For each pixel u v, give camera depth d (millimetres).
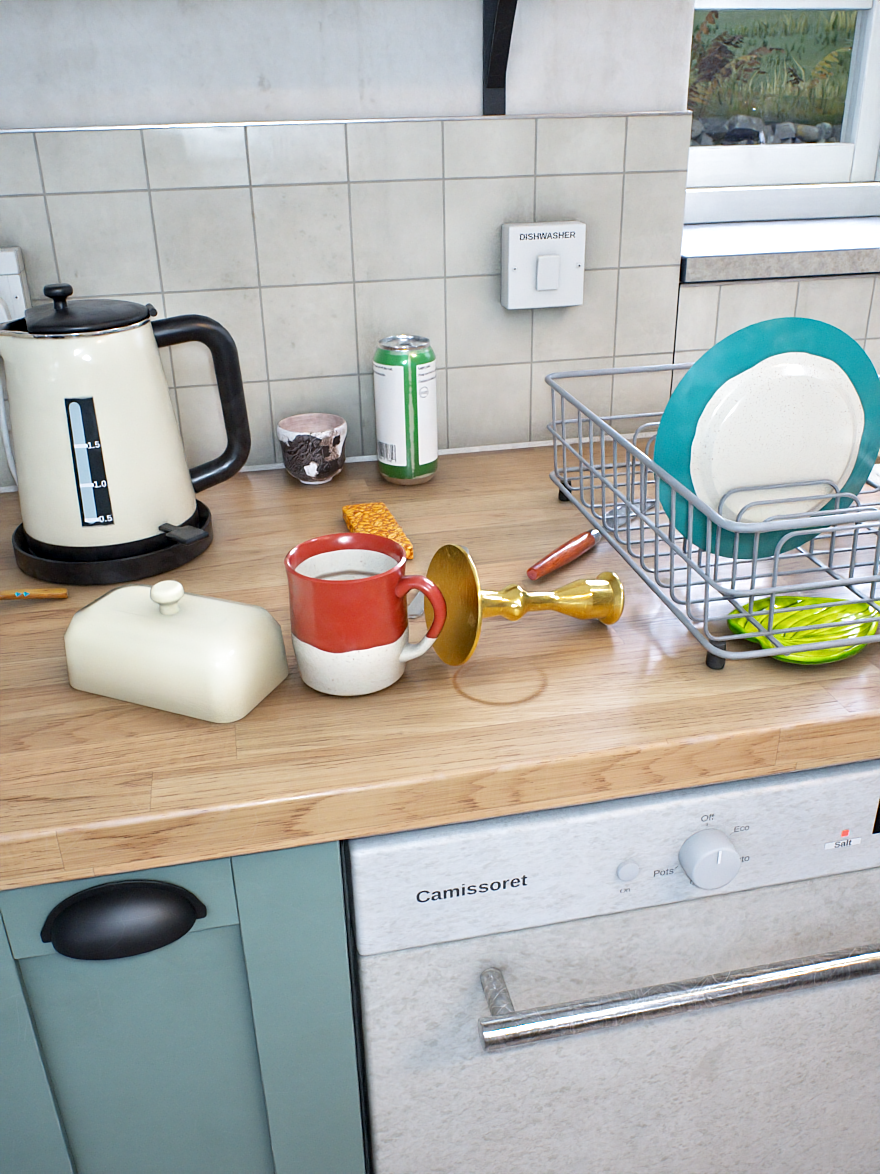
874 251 1196
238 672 685
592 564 912
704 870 724
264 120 1017
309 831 632
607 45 1053
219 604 731
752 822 744
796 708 696
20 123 974
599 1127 866
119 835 604
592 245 1131
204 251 1050
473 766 643
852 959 755
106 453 863
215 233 1045
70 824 599
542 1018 713
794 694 712
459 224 1091
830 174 1457
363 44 1006
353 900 704
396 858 689
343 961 714
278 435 1088
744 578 829
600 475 900
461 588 726
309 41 996
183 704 697
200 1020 720
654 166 1108
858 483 845
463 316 1135
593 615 787
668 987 734
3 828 596
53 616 840
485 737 672
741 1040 855
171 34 969
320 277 1085
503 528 991
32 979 674
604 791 668
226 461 969
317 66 1006
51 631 816
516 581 884
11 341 842
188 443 1131
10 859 596
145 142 996
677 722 683
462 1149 841
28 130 970
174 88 989
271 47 991
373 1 992
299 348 1112
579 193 1103
